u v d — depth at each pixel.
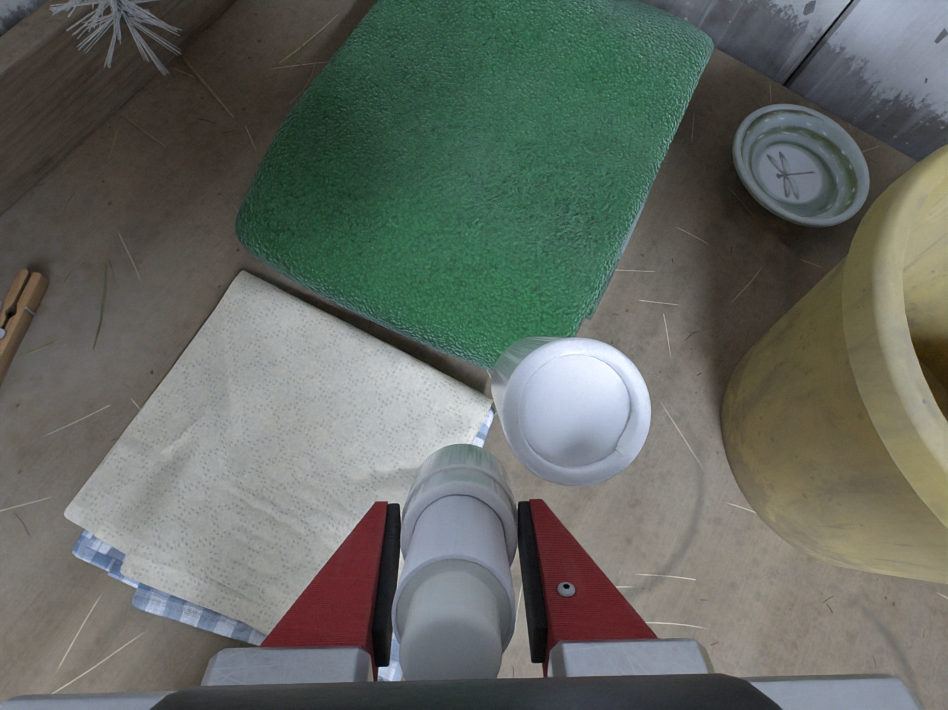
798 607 0.352
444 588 0.071
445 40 0.382
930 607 0.362
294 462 0.332
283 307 0.355
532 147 0.368
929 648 0.355
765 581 0.354
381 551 0.102
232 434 0.332
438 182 0.348
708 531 0.359
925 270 0.348
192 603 0.309
